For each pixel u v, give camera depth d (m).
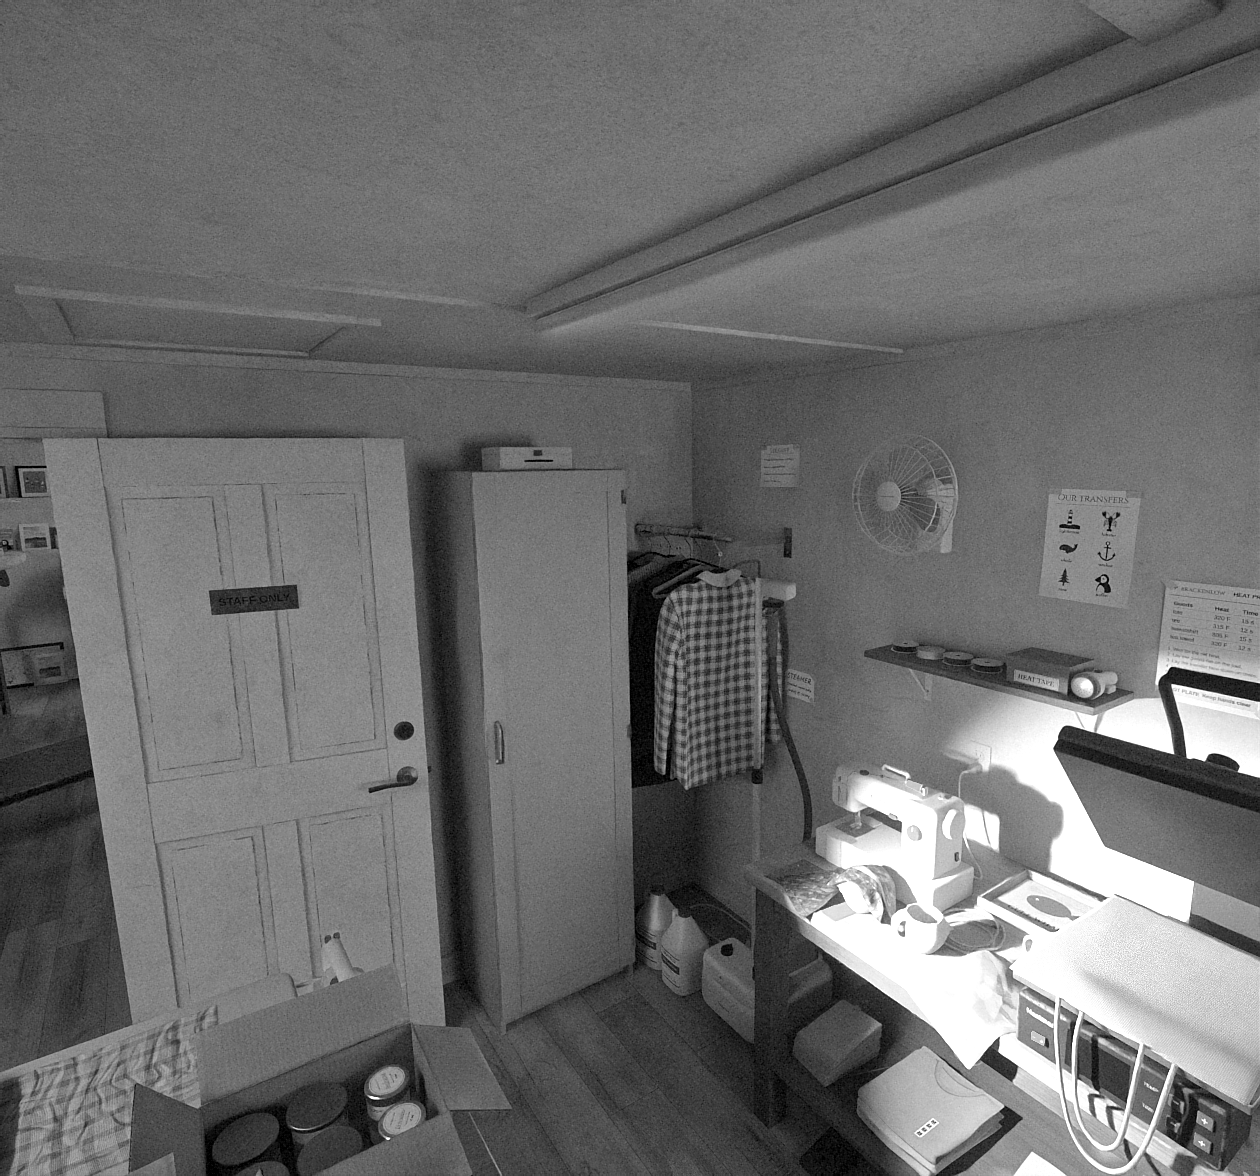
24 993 2.775
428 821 2.389
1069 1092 1.358
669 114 0.691
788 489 2.686
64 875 3.579
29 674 6.710
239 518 2.054
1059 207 0.966
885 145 0.761
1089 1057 1.305
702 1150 2.106
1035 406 1.919
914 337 1.994
